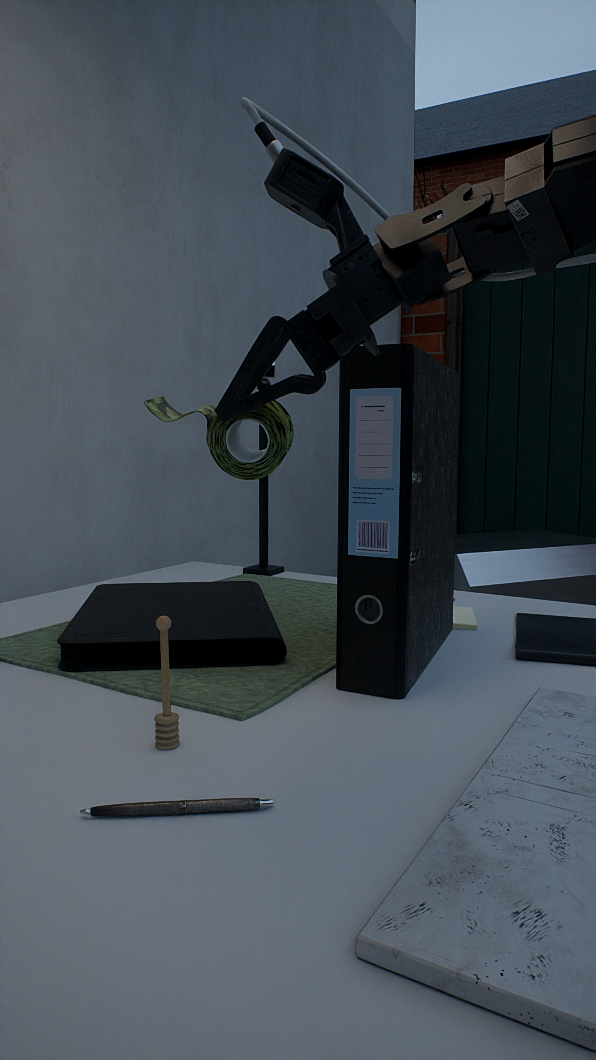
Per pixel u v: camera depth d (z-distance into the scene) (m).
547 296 2.561
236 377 0.459
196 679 0.735
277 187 0.447
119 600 0.959
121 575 1.468
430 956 0.321
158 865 0.413
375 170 2.483
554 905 0.357
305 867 0.413
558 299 2.544
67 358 1.307
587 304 2.498
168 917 0.367
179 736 0.582
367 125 2.404
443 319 2.687
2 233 1.167
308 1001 0.311
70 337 1.311
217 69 1.652
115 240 1.397
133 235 1.440
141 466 1.503
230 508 1.806
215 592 1.015
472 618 0.990
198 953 0.340
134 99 1.417
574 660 0.799
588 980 0.305
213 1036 0.291
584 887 0.372
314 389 0.445
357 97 2.323
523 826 0.434
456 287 0.486
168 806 0.468
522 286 2.609
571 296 2.521
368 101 2.401
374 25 2.411
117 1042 0.287
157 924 0.361
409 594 0.691
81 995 0.312
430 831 0.452
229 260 1.741
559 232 0.433
